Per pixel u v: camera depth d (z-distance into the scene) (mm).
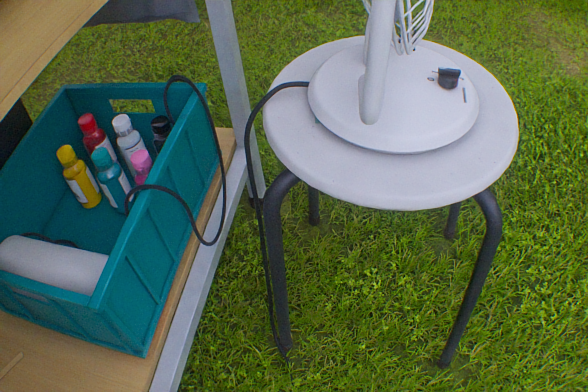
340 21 1502
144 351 589
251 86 1313
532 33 1427
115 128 725
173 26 1622
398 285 850
